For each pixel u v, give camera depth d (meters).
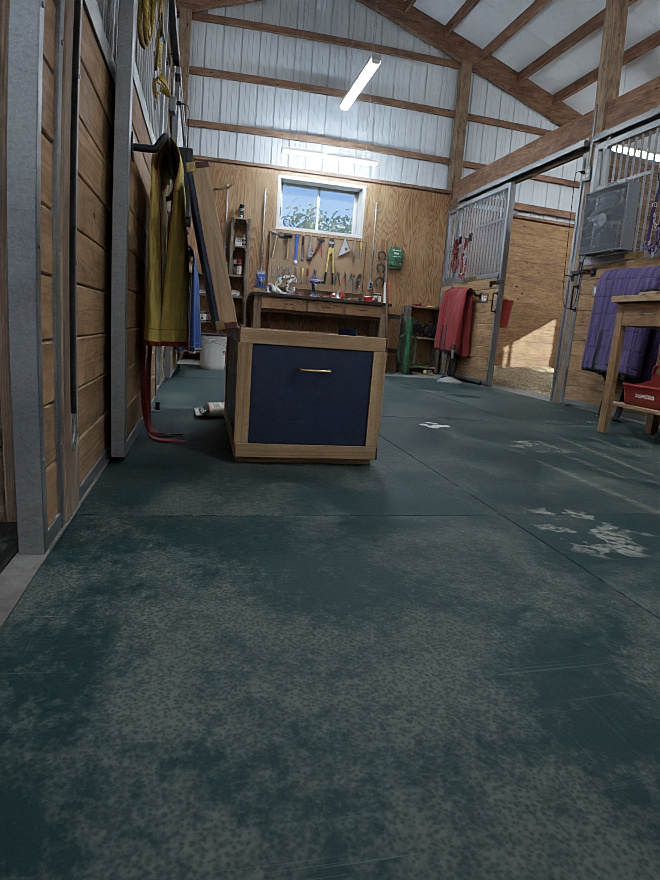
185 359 7.057
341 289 7.425
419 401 4.361
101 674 0.762
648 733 0.714
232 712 0.710
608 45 4.415
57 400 1.203
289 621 0.949
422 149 7.425
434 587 1.121
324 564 1.194
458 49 7.076
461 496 1.793
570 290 4.962
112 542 1.218
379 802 0.583
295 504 1.585
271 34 6.704
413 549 1.315
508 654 0.892
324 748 0.659
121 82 1.593
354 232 7.530
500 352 8.156
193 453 2.098
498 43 6.730
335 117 7.097
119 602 0.963
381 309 7.061
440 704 0.756
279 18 6.694
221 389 4.166
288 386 1.961
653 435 3.529
